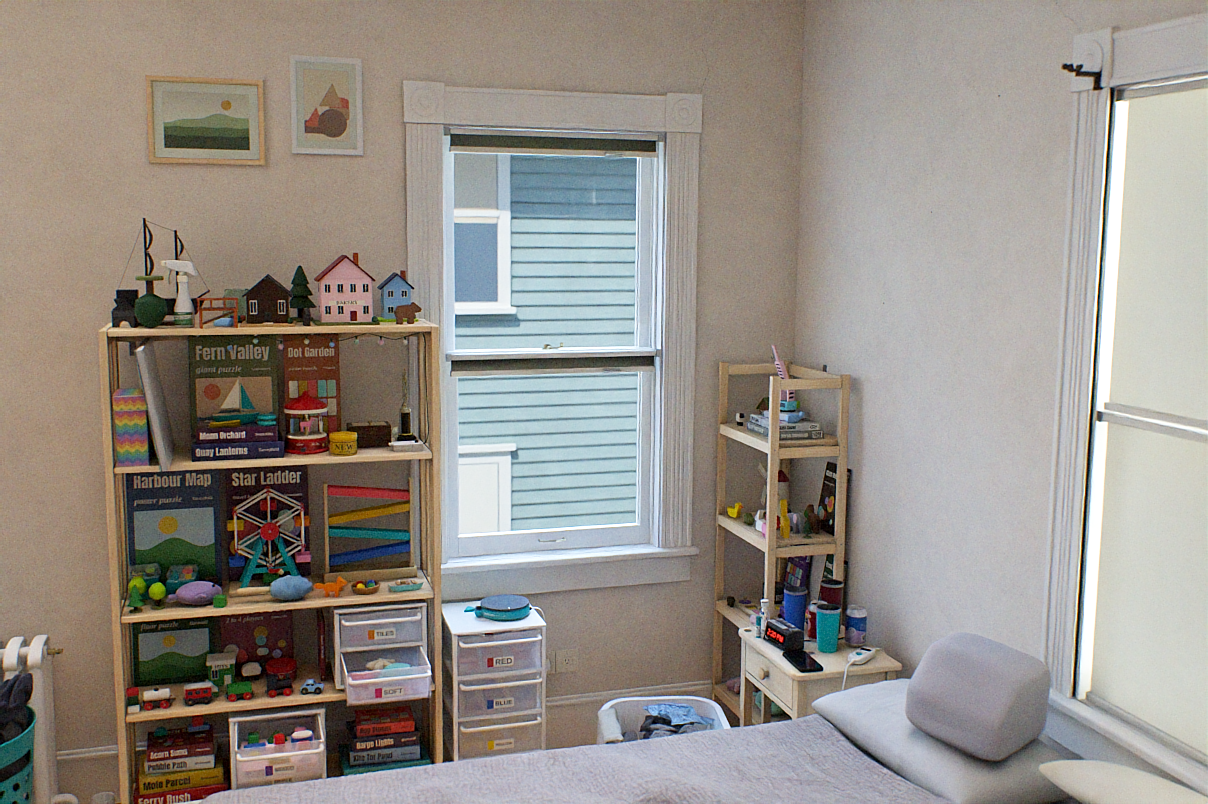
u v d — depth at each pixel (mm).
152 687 3737
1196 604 2599
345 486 3856
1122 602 2818
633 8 4047
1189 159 2574
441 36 3872
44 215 3597
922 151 3539
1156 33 2611
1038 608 3089
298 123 3767
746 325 4322
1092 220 2826
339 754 3931
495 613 3874
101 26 3576
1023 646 3153
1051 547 3001
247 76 3715
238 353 3721
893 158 3695
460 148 3934
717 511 4332
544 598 4229
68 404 3686
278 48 3731
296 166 3792
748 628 3914
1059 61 2944
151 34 3619
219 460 3527
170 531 3726
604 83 4051
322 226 3840
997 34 3178
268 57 3726
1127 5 2717
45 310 3632
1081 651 2938
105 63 3592
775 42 4213
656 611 4364
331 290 3599
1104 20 2789
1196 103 2551
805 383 3892
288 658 3839
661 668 4400
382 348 3947
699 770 2999
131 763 3719
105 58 3591
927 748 2872
